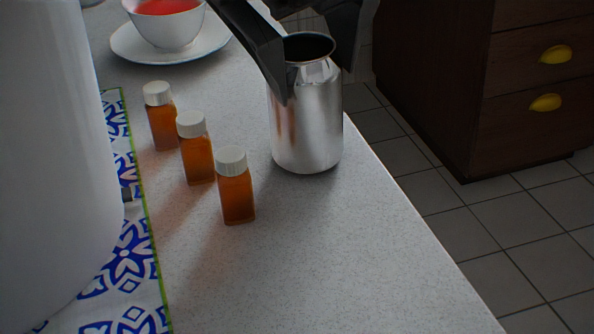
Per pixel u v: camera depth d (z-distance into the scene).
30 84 0.386
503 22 1.619
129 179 0.593
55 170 0.425
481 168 1.892
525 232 1.817
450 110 1.926
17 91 0.379
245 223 0.539
